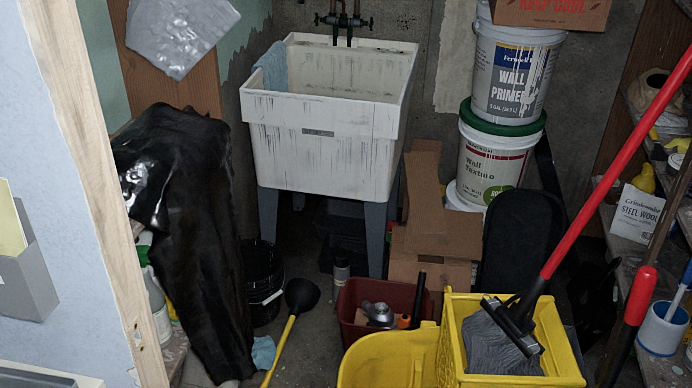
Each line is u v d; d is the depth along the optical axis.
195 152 1.145
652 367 1.639
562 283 2.398
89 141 0.696
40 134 0.669
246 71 2.203
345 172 2.022
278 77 2.238
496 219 2.125
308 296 2.157
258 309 2.092
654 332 1.645
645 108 2.027
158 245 1.163
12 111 0.658
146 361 0.921
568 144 2.460
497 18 1.656
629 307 1.038
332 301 2.283
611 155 2.424
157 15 1.223
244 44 2.145
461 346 1.554
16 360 0.958
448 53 2.350
